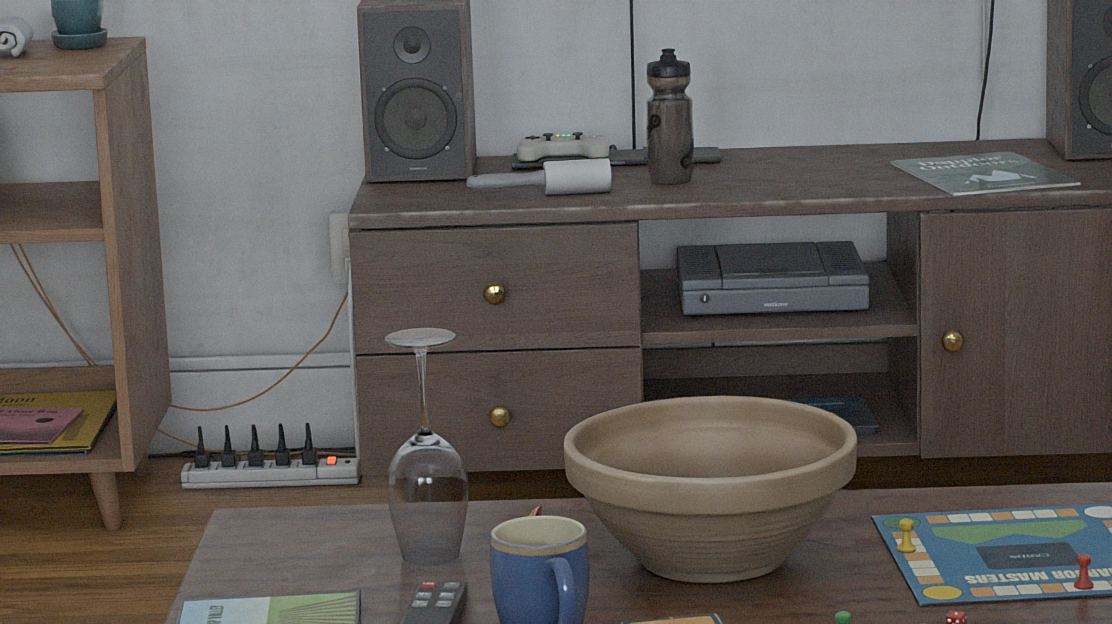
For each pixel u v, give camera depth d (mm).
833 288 4129
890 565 2589
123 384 4139
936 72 4476
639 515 2501
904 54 4470
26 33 4218
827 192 4055
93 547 4165
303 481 4429
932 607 2474
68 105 4508
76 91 4502
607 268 4023
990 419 4074
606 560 2632
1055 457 4439
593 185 4093
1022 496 2779
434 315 4044
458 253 4020
